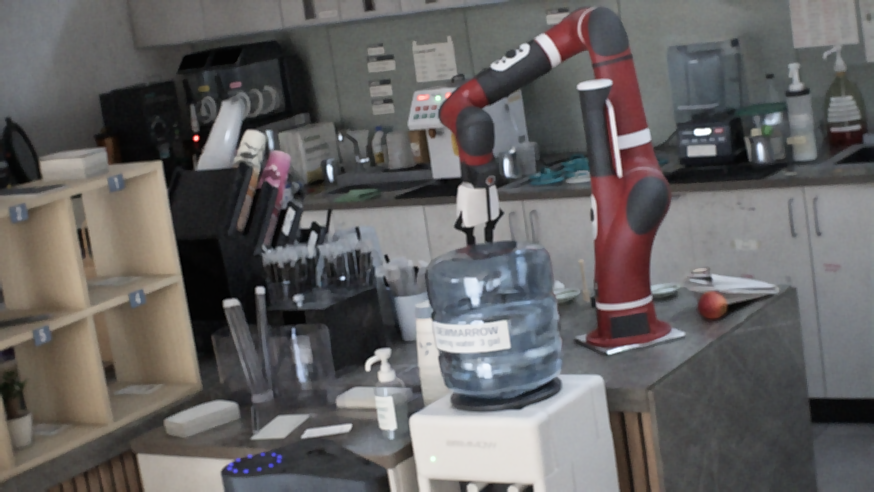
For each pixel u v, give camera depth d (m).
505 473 3.426
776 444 4.237
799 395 4.374
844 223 5.896
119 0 8.042
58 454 3.847
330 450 1.821
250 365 4.076
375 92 7.927
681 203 6.236
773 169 6.128
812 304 6.032
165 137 7.572
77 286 3.939
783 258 6.054
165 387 4.273
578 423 3.512
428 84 7.759
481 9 7.517
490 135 4.140
